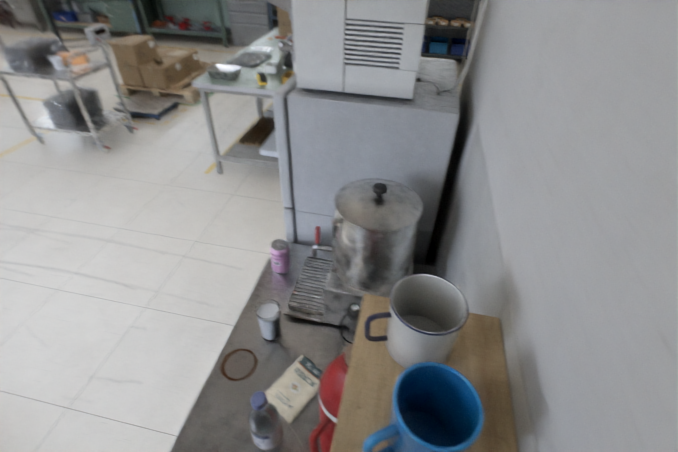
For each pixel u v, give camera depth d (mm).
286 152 1189
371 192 938
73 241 2605
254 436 769
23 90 4760
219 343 2011
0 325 2065
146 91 4832
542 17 556
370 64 997
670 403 210
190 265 2453
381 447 396
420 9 892
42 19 7012
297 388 951
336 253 1008
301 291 1158
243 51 3460
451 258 1038
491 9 1023
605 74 341
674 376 210
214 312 2167
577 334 320
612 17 345
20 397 1763
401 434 329
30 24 7508
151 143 3741
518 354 443
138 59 4416
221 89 2776
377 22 930
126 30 6664
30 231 2675
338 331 1099
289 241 1442
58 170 3312
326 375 670
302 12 951
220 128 4043
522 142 559
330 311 1064
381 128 1068
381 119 1051
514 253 517
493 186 694
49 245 2568
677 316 215
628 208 276
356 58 994
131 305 2191
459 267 899
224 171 3365
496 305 558
